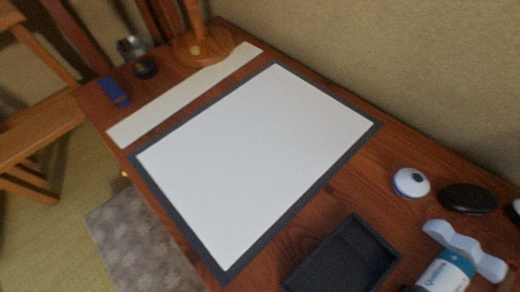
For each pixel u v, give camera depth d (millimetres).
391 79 395
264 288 280
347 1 368
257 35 589
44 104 718
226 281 285
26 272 610
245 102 443
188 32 548
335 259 280
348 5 370
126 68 521
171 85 483
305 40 482
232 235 313
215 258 298
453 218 313
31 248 642
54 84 792
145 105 456
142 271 504
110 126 431
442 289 242
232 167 369
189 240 313
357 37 393
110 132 422
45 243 647
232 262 295
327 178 351
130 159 387
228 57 522
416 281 276
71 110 621
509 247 291
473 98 323
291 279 268
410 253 293
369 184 345
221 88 471
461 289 245
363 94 459
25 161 760
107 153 801
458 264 254
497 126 323
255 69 497
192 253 306
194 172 367
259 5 517
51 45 726
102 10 761
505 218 309
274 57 515
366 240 298
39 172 753
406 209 322
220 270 291
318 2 406
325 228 314
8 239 659
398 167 357
